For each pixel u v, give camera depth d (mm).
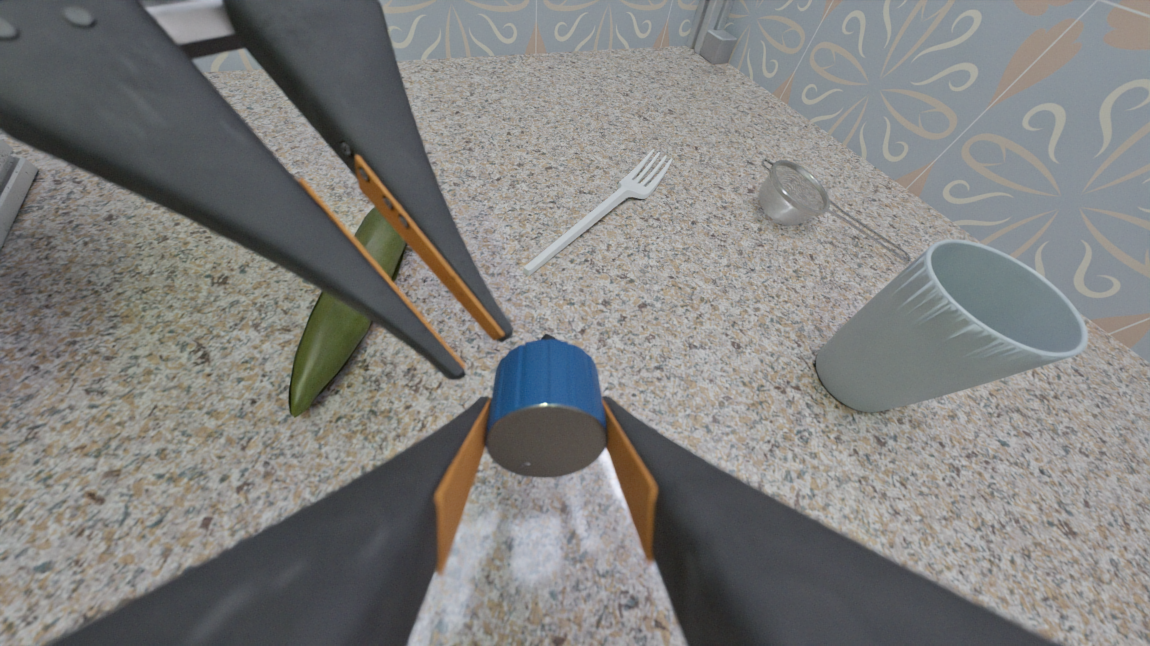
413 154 105
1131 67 292
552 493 207
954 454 252
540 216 339
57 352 217
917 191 442
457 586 178
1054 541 226
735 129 484
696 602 51
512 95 463
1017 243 380
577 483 212
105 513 177
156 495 184
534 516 199
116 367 217
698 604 50
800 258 350
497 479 208
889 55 426
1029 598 206
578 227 322
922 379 206
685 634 55
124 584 164
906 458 246
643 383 254
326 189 325
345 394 224
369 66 102
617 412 115
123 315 235
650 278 311
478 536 191
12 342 217
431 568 63
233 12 93
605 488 212
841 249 366
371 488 64
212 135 82
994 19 347
